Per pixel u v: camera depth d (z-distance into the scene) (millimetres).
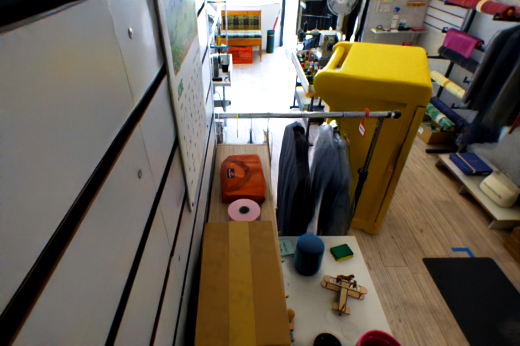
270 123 4023
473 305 2006
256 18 5988
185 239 475
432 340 1837
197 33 580
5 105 117
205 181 726
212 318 453
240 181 804
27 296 134
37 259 135
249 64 5941
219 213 751
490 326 1897
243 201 711
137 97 264
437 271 2214
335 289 1132
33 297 133
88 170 179
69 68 160
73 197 163
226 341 427
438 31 3897
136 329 258
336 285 1096
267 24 6442
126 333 236
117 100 221
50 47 145
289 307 1083
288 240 1310
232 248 555
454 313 1965
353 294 1118
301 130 1448
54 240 166
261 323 447
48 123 143
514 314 1958
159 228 329
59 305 150
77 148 168
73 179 164
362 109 1936
